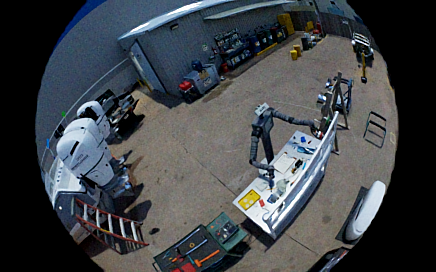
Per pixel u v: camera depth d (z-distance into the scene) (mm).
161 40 5528
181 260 1442
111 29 10100
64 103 9420
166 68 6092
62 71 8141
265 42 7810
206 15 6139
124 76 12786
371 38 3828
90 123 2596
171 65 6189
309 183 1654
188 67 6666
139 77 13725
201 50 6710
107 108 7229
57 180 1890
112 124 6079
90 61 10072
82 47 8862
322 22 6697
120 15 9953
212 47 6969
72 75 9218
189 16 5716
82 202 1943
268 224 1182
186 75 6548
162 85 7880
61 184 1927
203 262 1379
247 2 6989
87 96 11026
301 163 1926
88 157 2059
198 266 1315
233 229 1608
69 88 9411
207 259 1402
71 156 1823
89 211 2199
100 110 4233
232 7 6646
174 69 6331
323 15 6675
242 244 2091
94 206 2284
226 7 6493
